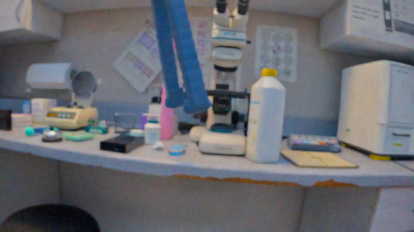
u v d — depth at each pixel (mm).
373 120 711
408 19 753
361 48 957
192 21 1168
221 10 672
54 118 851
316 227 968
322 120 1128
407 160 682
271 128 612
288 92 1155
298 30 1121
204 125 1188
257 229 1232
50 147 620
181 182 1248
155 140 769
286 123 1147
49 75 1107
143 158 598
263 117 607
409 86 643
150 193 1271
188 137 952
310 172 558
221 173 575
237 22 689
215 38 704
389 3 758
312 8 990
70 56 1250
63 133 816
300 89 1147
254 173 568
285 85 1153
